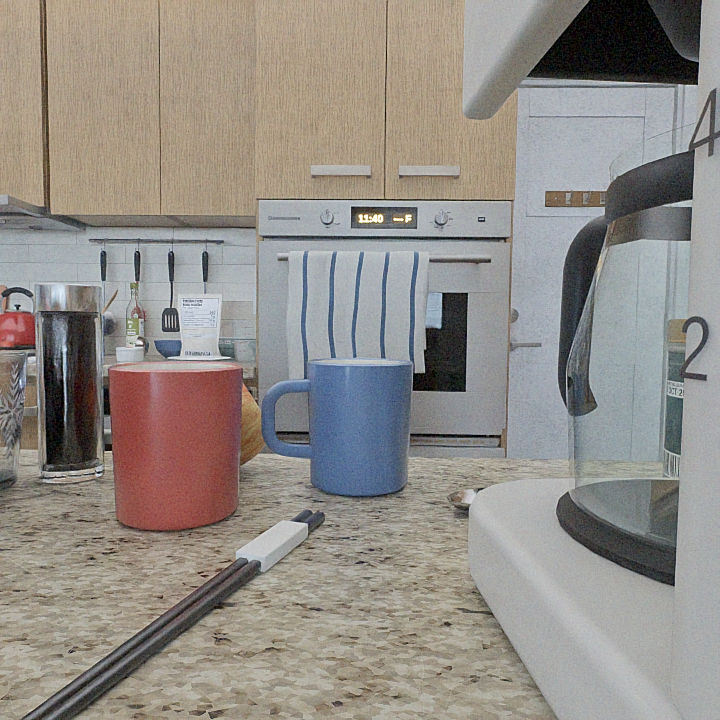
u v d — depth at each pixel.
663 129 2.263
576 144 2.285
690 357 0.104
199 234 2.312
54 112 2.010
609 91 2.260
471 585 0.263
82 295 0.421
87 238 2.327
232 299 2.324
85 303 0.424
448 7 1.622
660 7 0.216
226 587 0.247
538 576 0.182
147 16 1.981
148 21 1.982
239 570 0.263
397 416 0.401
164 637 0.208
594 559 0.193
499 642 0.215
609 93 2.261
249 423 0.434
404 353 1.607
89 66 1.997
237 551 0.279
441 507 0.378
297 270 1.605
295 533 0.305
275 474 0.458
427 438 1.717
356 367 0.387
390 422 0.397
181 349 2.027
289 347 1.611
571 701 0.152
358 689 0.186
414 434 1.747
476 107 0.261
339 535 0.325
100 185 2.021
